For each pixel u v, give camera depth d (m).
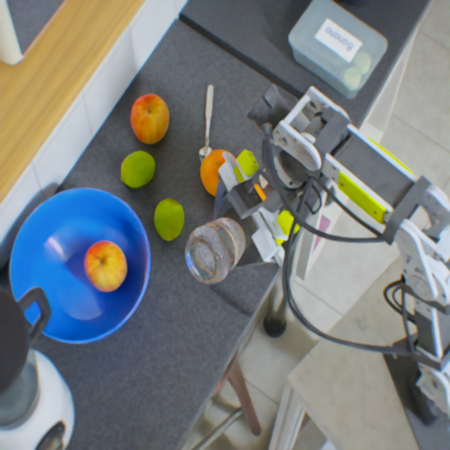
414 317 1.333
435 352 1.356
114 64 1.632
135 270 1.559
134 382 1.513
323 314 2.544
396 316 1.610
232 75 1.751
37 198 1.589
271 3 1.819
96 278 1.512
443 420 1.520
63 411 1.400
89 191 1.545
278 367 2.482
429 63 2.877
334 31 1.723
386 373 1.569
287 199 1.283
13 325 1.162
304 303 2.555
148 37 1.720
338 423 1.534
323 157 1.247
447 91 2.839
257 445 2.398
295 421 1.728
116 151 1.681
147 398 1.503
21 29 1.036
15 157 1.049
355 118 1.721
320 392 1.554
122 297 1.554
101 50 1.109
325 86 1.747
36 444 1.355
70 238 1.589
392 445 1.522
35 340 1.299
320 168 1.265
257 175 1.299
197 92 1.734
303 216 1.639
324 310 2.549
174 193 1.650
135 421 1.488
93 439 1.475
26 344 1.154
